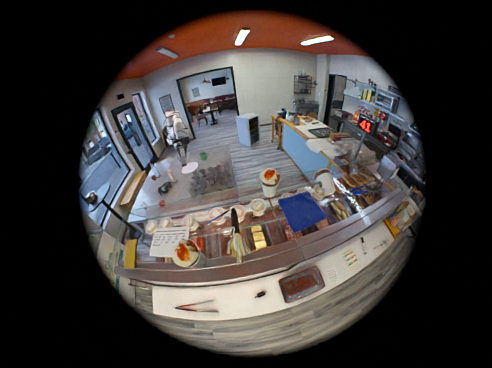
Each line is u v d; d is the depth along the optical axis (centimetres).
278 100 419.4
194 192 122.2
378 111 198.2
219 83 692.2
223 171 153.4
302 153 230.7
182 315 46.3
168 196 130.6
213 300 56.4
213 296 58.3
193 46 173.1
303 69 341.0
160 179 155.6
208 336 76.0
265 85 372.8
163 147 415.0
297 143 239.9
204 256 40.9
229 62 295.8
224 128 499.4
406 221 67.4
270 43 229.9
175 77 283.1
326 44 172.1
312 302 102.1
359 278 106.5
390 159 53.1
